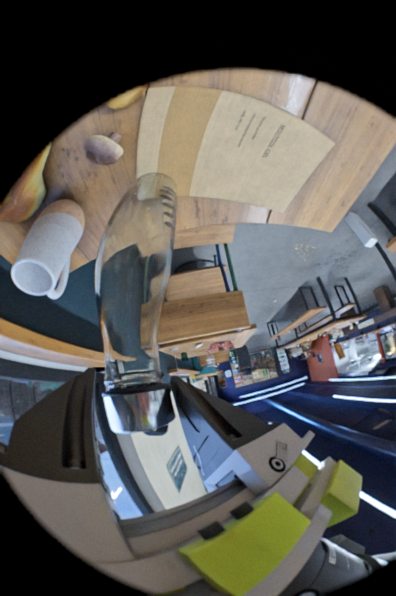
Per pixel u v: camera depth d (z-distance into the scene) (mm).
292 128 51
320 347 9380
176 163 93
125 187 98
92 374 52
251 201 180
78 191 57
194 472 1034
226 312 558
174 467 733
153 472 504
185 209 174
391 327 5516
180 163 95
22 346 85
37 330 160
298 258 1486
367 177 98
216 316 549
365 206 690
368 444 1546
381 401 2416
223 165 112
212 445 58
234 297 570
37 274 66
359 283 2400
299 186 151
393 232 575
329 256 1484
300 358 11292
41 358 160
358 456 1735
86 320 385
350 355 9151
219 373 10357
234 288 593
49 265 61
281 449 57
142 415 57
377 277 2180
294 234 1114
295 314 3733
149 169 88
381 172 293
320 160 96
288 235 1123
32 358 136
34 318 148
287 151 90
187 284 837
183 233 485
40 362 174
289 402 7228
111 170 62
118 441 466
